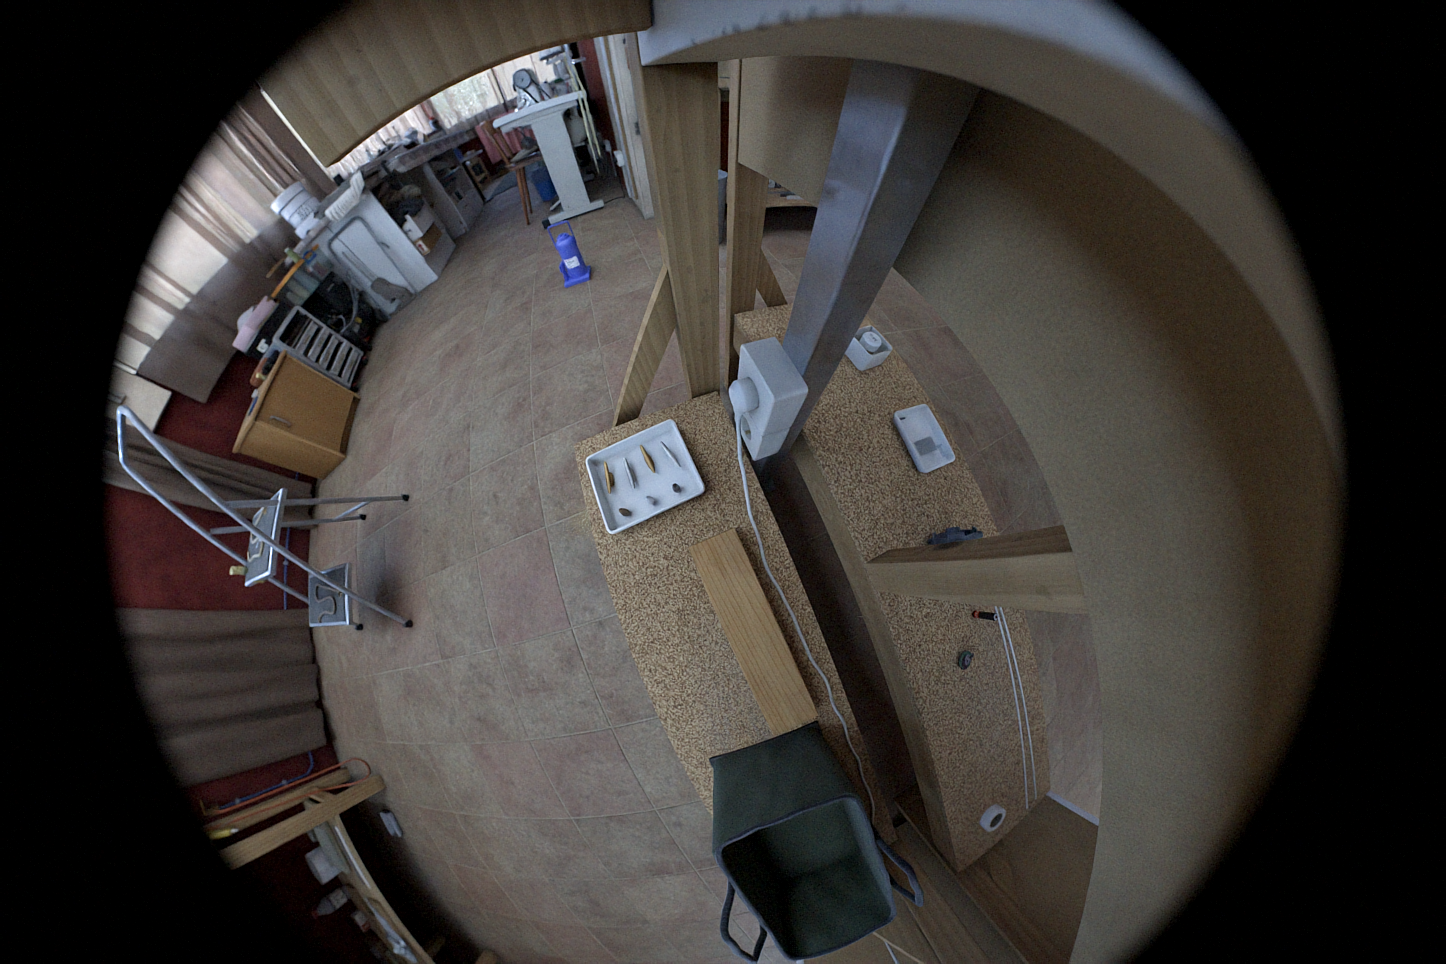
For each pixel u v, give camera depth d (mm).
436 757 444
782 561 477
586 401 803
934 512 407
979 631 346
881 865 162
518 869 333
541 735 522
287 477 503
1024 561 132
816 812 325
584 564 666
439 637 578
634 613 449
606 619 628
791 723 363
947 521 402
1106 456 68
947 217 95
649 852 418
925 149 61
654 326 372
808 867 276
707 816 469
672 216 215
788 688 382
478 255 1210
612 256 1057
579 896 322
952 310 129
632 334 884
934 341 918
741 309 515
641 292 957
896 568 304
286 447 441
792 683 384
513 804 432
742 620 414
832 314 178
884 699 566
